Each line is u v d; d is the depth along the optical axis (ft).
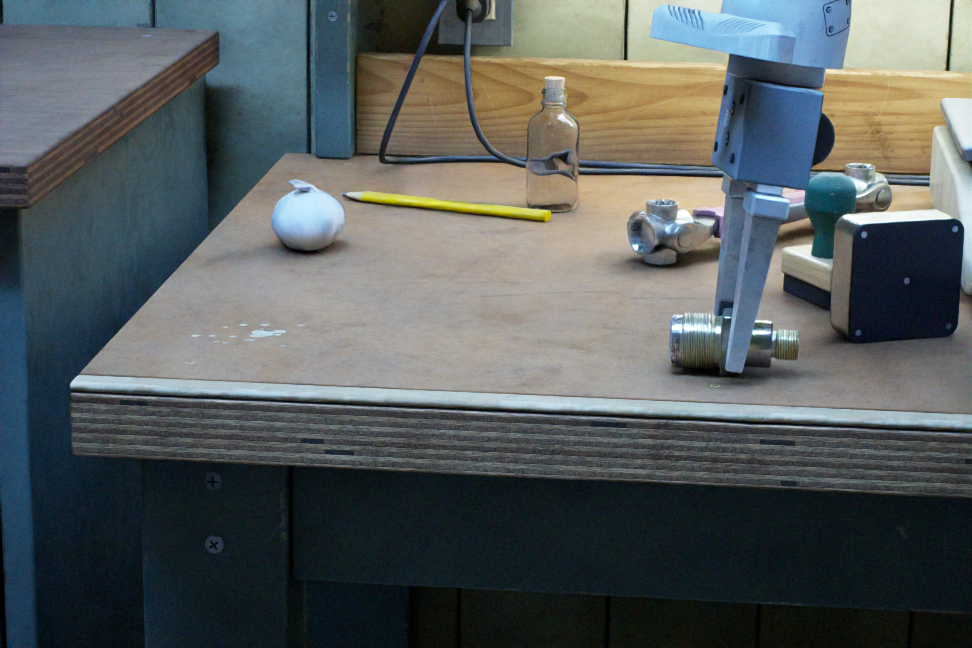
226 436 4.537
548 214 5.906
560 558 4.711
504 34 6.543
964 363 4.762
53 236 5.229
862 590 4.667
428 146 6.629
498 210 5.931
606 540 4.691
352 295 5.192
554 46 6.695
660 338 4.902
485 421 4.478
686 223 5.442
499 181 6.348
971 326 5.030
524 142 6.600
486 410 4.479
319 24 6.492
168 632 4.800
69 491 5.447
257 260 5.478
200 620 4.786
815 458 4.434
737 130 4.498
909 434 4.404
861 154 6.517
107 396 4.540
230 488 4.705
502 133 6.599
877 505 4.618
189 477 4.707
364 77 6.596
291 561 4.772
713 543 4.671
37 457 5.176
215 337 4.855
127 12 6.791
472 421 4.481
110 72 5.949
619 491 4.662
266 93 6.811
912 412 4.444
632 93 6.534
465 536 4.718
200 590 4.769
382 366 4.676
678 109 6.533
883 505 4.617
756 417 4.425
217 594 4.767
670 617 7.109
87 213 5.502
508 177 6.399
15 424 5.103
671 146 6.562
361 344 4.823
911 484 4.429
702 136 6.546
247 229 5.772
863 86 6.467
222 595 4.767
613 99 6.544
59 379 5.325
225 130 6.851
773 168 4.474
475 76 6.564
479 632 7.183
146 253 6.085
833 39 4.469
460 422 4.484
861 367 4.723
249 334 4.881
